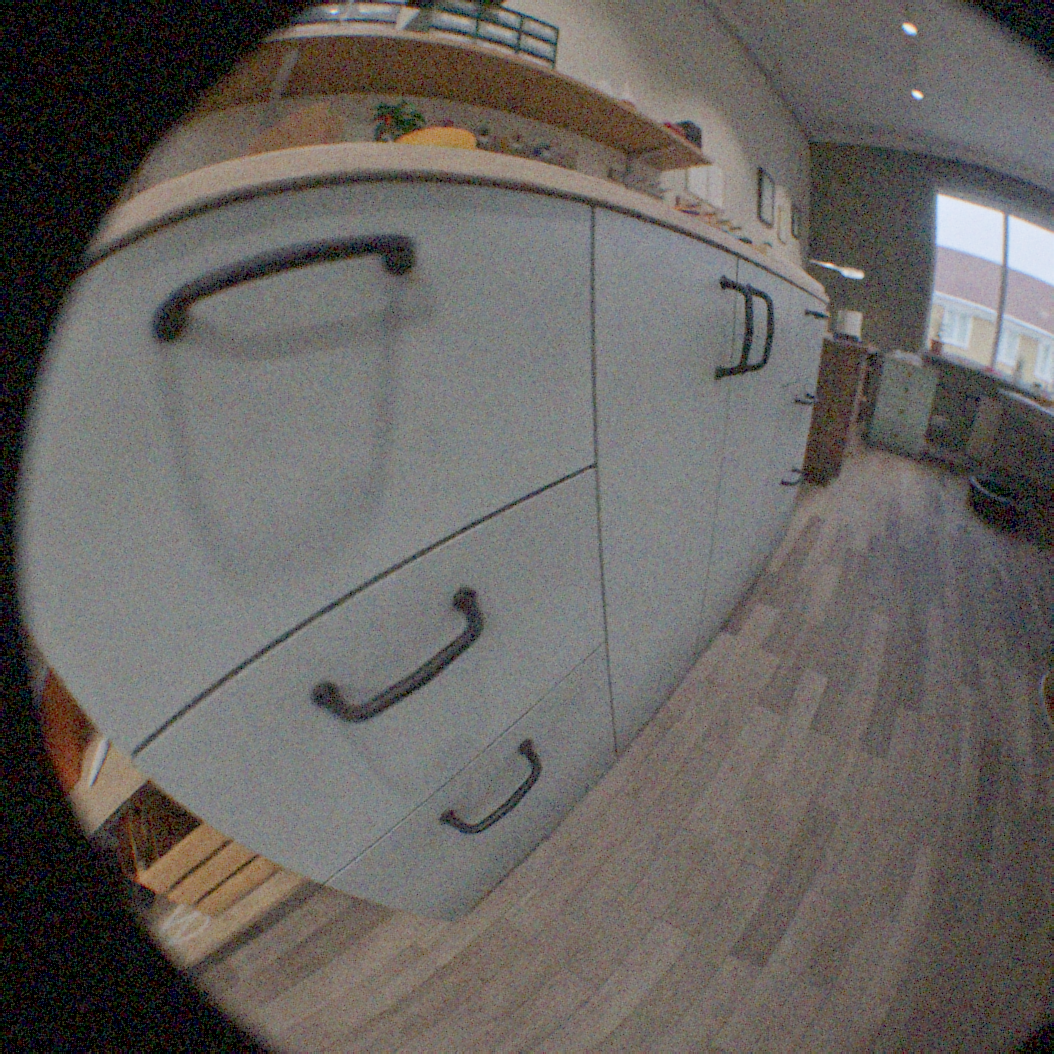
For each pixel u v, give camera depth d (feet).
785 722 2.619
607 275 0.890
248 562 0.419
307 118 0.424
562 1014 0.917
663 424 1.394
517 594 1.050
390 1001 0.701
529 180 0.553
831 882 1.555
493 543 0.918
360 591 0.647
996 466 7.525
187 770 0.280
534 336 0.794
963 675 2.784
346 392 0.499
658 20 1.534
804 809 2.017
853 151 5.541
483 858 1.284
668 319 1.186
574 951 1.275
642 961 1.243
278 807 0.480
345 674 0.639
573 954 1.258
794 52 2.610
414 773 0.865
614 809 2.081
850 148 5.525
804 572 4.201
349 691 0.653
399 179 0.380
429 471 0.704
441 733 0.930
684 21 1.700
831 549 4.606
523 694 1.213
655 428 1.359
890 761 2.218
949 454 8.291
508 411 0.820
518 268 0.676
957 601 3.689
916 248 6.253
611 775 2.289
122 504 0.181
